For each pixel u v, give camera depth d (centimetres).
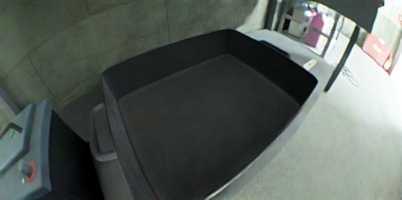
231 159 27.1
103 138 29.7
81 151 22.1
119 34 38.3
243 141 29.8
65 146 16.9
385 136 36.5
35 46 19.8
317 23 66.9
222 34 47.6
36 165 7.8
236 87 41.4
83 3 24.6
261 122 33.0
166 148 28.7
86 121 32.7
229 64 49.6
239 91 40.3
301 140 45.8
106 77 31.5
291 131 31.3
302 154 41.9
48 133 13.0
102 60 39.7
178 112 35.2
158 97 38.6
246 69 47.8
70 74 33.9
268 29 80.4
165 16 44.0
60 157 13.9
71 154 17.7
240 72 46.5
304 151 42.6
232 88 41.1
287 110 35.4
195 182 24.0
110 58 41.3
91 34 32.1
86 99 38.6
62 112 34.4
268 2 67.7
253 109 35.8
